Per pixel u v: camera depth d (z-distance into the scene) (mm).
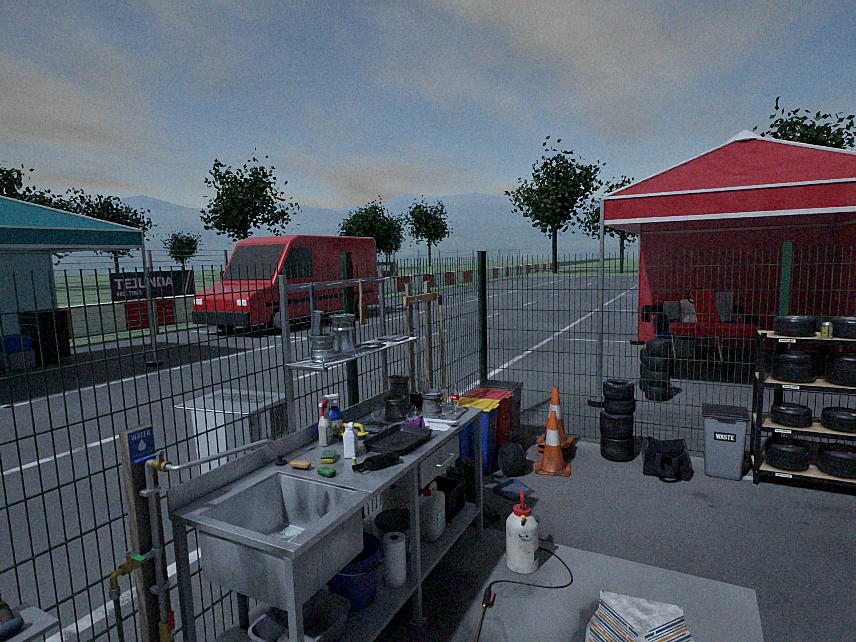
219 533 1848
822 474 3789
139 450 1854
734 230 9092
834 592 2691
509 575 2911
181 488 2012
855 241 7406
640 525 3404
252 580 1843
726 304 7496
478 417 3176
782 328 3793
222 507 2055
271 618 2145
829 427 3753
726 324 6483
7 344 9116
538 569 2959
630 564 2980
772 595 2682
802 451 3820
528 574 2915
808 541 3162
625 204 5724
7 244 7271
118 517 1922
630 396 4354
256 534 1797
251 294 12142
